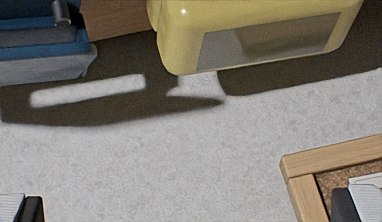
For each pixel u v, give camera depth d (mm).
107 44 582
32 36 477
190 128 554
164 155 544
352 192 95
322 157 527
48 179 536
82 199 530
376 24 593
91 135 550
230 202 530
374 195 94
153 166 541
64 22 459
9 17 467
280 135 552
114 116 557
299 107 562
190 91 566
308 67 576
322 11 470
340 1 468
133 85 568
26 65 425
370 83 571
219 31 460
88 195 531
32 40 481
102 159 543
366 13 597
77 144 547
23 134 550
